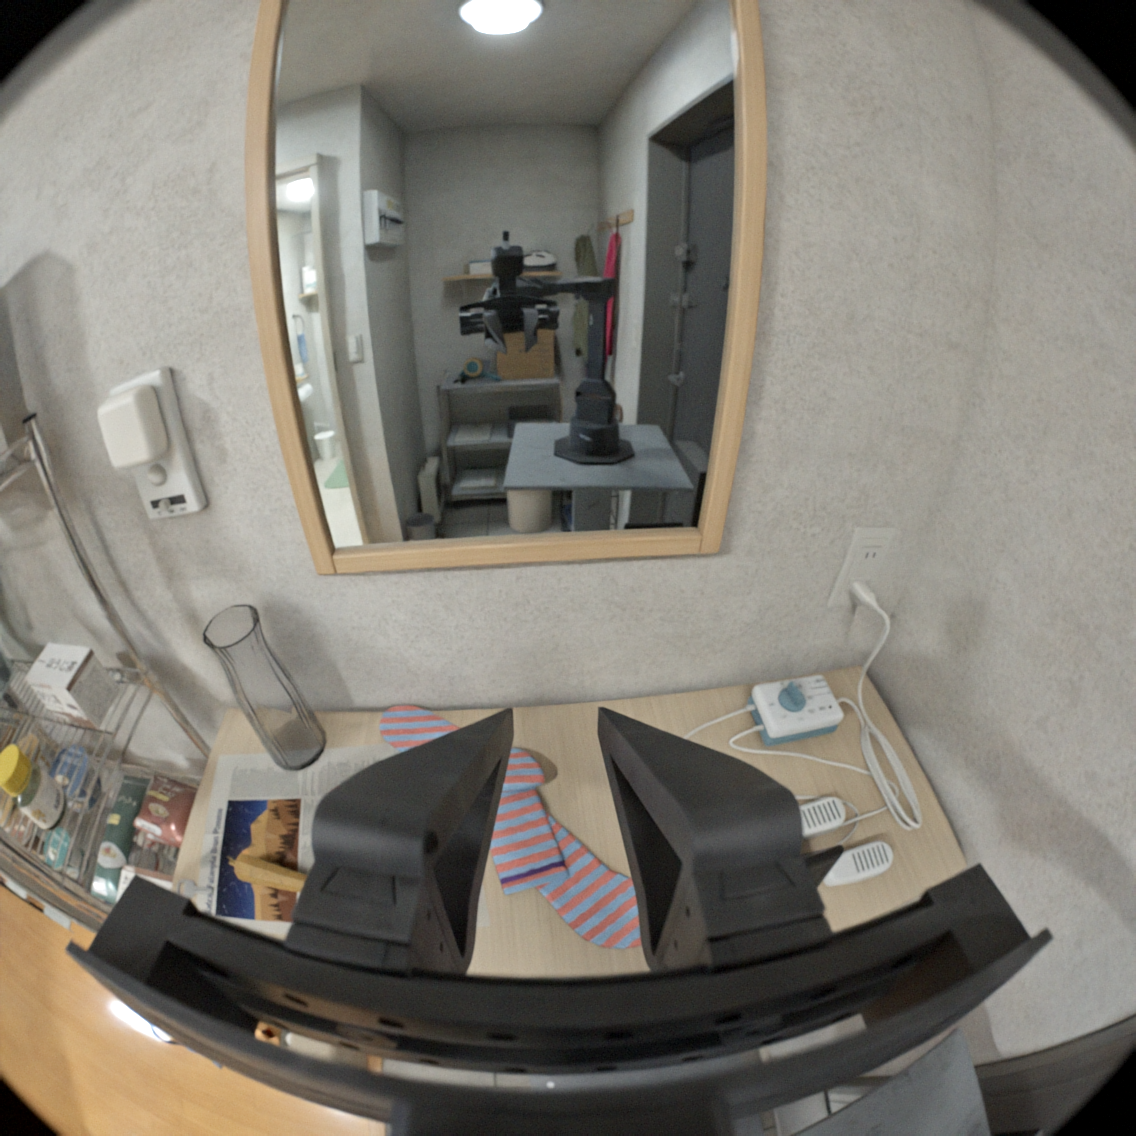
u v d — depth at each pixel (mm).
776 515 463
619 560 480
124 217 196
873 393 382
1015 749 330
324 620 491
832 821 414
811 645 598
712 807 67
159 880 447
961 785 409
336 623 495
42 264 179
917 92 166
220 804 435
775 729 501
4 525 333
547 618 517
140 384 286
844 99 196
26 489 318
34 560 378
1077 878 182
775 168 253
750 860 62
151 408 287
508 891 393
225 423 344
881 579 537
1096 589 233
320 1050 599
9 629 438
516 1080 709
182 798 544
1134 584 183
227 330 295
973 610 419
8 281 164
